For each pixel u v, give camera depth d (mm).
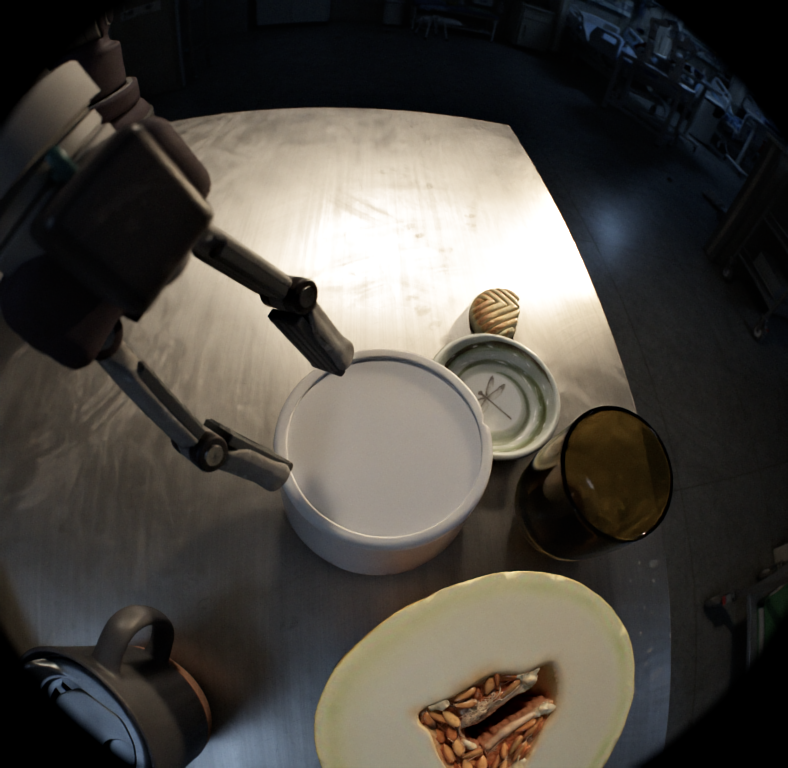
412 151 471
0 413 248
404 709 129
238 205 391
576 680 136
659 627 219
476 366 306
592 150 2388
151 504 239
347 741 119
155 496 242
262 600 220
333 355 153
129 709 96
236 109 2215
